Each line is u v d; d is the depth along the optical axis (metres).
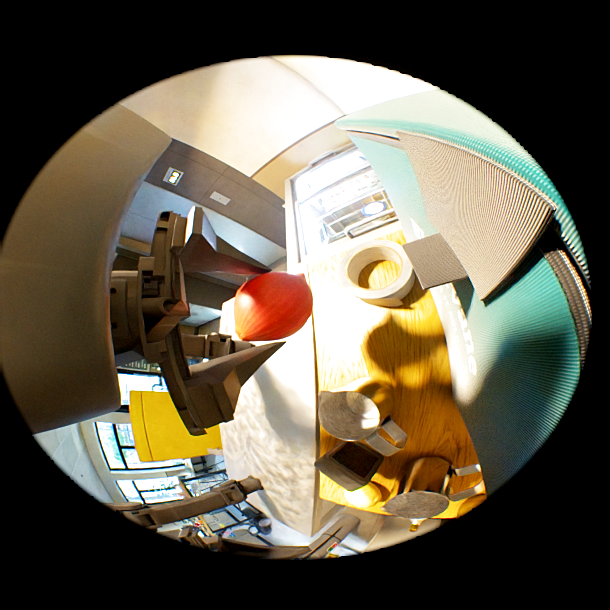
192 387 0.061
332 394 0.186
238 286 2.485
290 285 0.125
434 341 0.162
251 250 1.816
